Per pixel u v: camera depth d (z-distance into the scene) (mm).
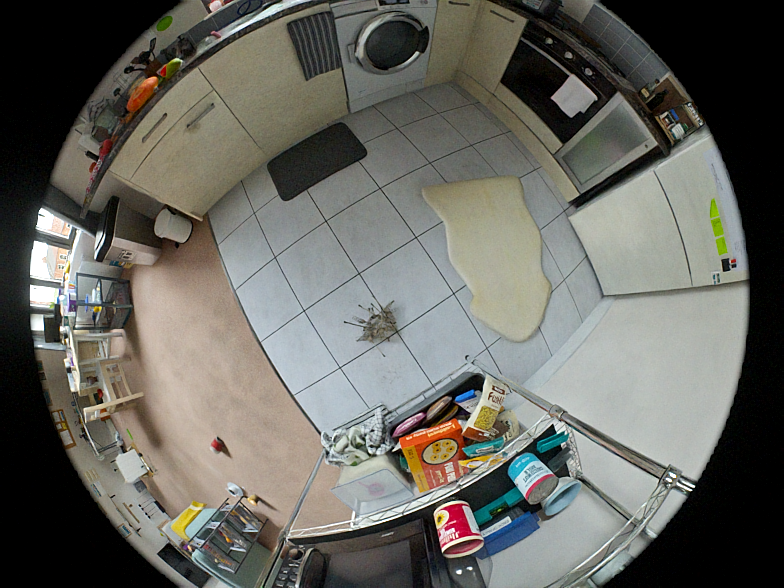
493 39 611
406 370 1073
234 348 1075
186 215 1124
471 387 956
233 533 621
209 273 1099
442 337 1082
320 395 1064
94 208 440
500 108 1076
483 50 748
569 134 779
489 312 1050
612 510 149
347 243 1108
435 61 910
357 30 527
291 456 1038
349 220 1115
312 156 1129
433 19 534
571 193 1050
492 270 1061
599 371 689
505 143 1152
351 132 1138
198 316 1084
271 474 1025
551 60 453
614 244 810
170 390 1049
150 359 1060
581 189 961
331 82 819
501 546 262
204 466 1012
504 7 308
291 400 1060
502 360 1075
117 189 588
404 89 1109
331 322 1086
